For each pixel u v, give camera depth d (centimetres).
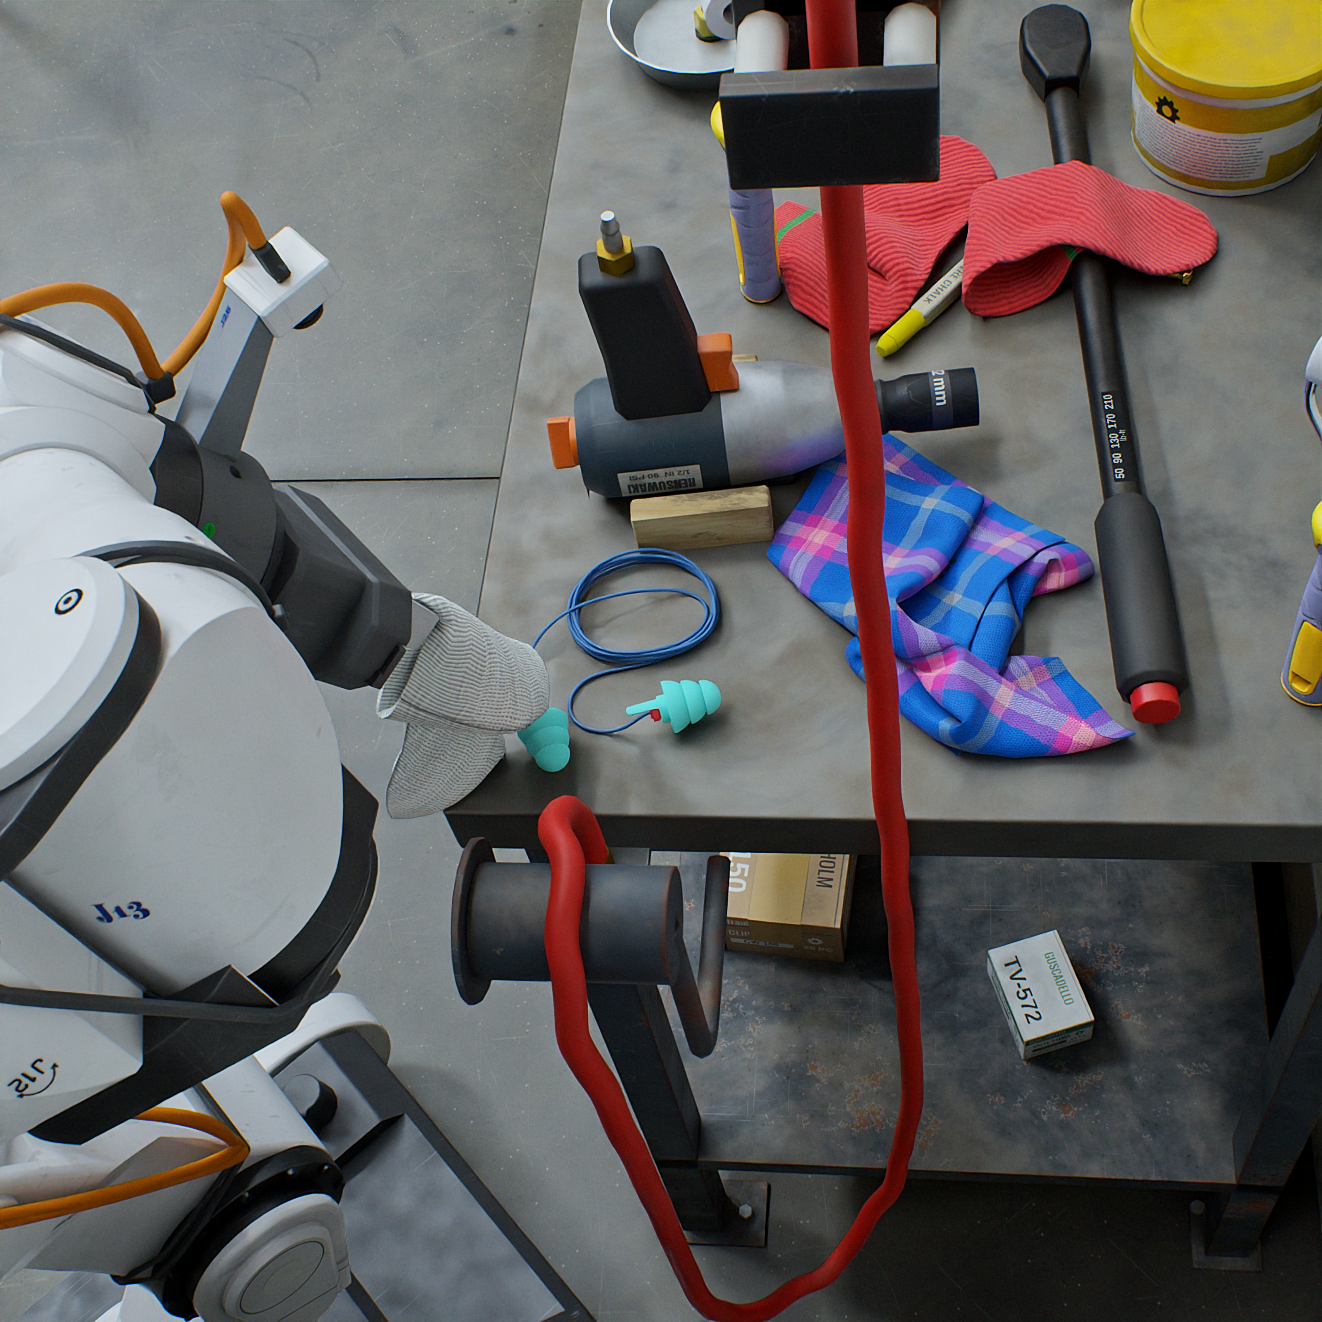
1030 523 108.9
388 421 242.9
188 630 48.4
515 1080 189.7
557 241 128.3
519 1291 158.7
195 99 285.6
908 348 118.7
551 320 124.1
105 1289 165.6
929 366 117.6
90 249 269.3
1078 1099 158.4
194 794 47.4
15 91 292.4
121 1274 116.0
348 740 215.6
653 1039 136.1
